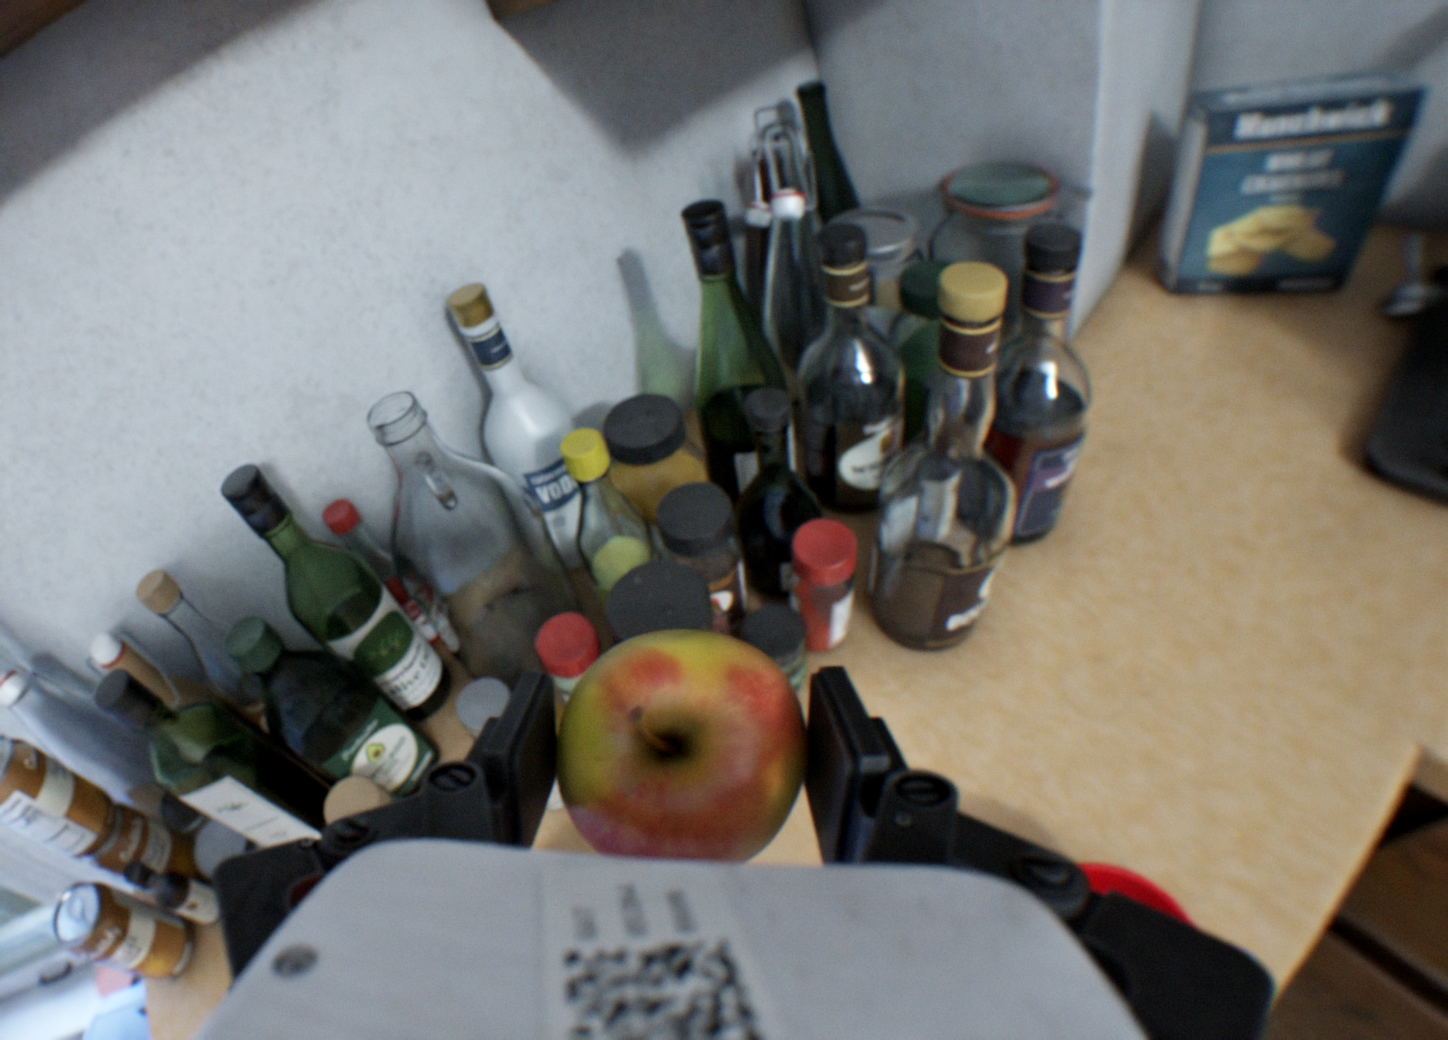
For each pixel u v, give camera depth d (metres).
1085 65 0.287
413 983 0.055
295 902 0.094
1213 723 0.196
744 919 0.054
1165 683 0.226
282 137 0.416
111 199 0.398
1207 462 0.276
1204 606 0.232
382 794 0.399
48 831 0.403
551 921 0.061
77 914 0.400
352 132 0.430
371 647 0.475
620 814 0.112
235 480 0.421
